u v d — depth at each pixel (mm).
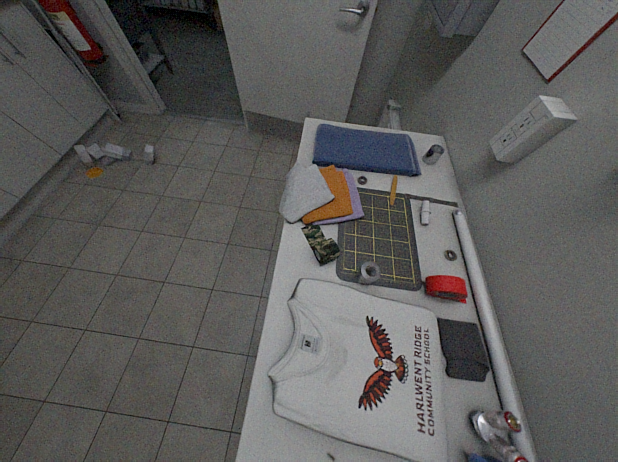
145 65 2123
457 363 407
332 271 496
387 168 637
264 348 413
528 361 397
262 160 1851
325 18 1133
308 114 1669
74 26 1363
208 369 1109
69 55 1595
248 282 1337
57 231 1430
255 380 388
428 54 981
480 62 637
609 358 298
